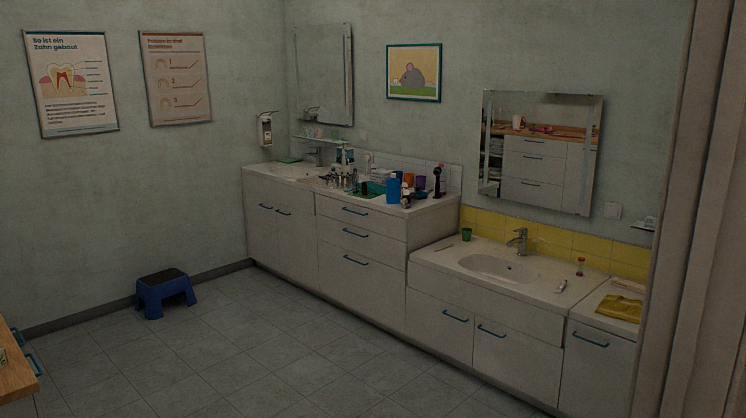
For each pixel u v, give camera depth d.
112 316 3.409
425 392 2.611
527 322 2.341
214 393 2.619
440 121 3.078
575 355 2.198
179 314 3.430
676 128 0.692
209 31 3.562
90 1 3.003
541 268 2.595
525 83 2.630
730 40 0.613
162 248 3.634
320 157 3.867
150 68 3.311
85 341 3.107
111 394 2.613
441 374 2.757
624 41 2.247
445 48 2.940
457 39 2.869
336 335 3.155
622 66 2.276
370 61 3.390
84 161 3.156
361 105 3.541
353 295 3.247
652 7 2.139
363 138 3.575
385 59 3.290
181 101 3.502
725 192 0.651
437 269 2.675
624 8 2.218
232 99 3.794
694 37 0.649
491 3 2.671
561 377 2.282
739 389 0.708
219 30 3.613
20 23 2.781
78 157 3.127
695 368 0.733
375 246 2.993
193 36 3.470
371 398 2.570
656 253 0.745
